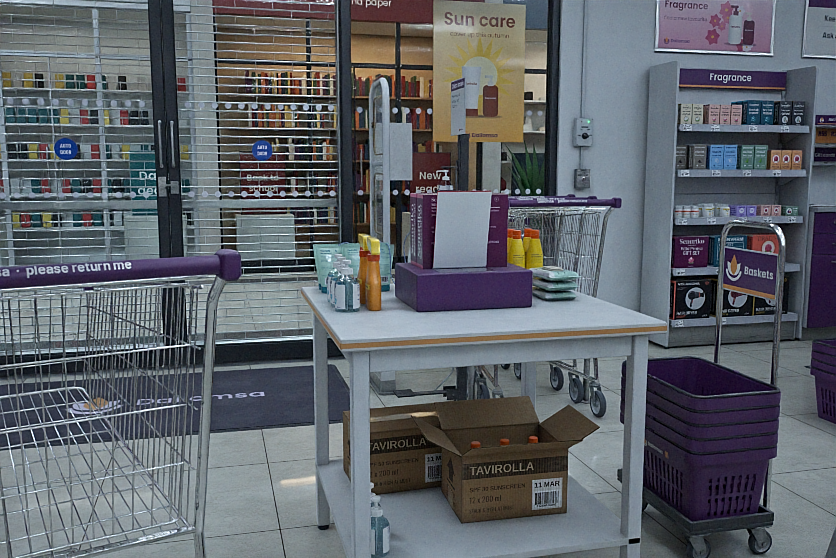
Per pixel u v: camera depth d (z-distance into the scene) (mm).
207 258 1219
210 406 1383
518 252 2501
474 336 1807
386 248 2403
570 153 5133
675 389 2312
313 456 3197
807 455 3216
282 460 3153
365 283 2108
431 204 2113
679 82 5115
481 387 3781
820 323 5290
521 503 2131
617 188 5251
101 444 3336
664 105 4988
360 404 1791
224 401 3925
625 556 2032
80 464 3111
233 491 2851
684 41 5226
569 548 1980
